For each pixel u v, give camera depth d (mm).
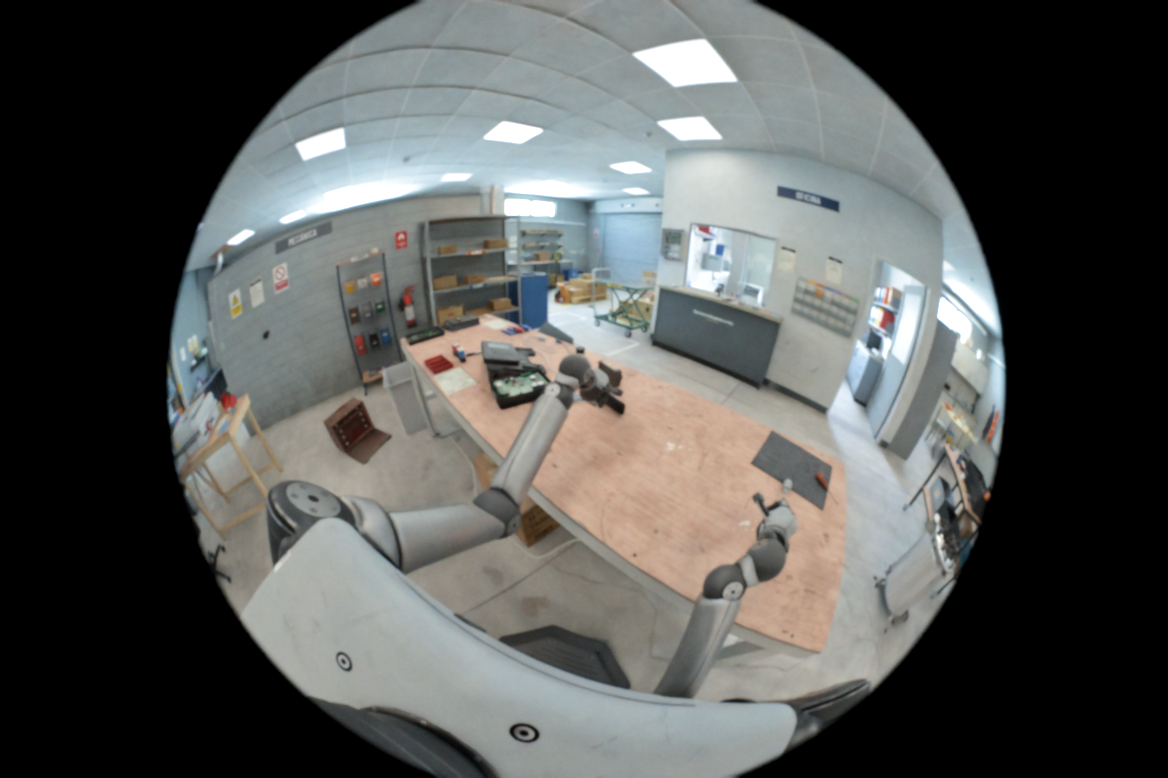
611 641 770
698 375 3033
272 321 1283
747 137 1553
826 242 1713
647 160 3142
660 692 191
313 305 1683
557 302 6048
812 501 526
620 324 4042
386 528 193
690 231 2949
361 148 1270
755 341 2626
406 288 2435
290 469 1174
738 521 523
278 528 76
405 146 1743
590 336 4012
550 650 584
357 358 2335
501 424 832
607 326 4507
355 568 73
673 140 2202
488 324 1766
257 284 944
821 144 936
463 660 55
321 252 1519
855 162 802
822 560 361
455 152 2445
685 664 211
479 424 823
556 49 659
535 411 529
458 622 98
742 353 2799
